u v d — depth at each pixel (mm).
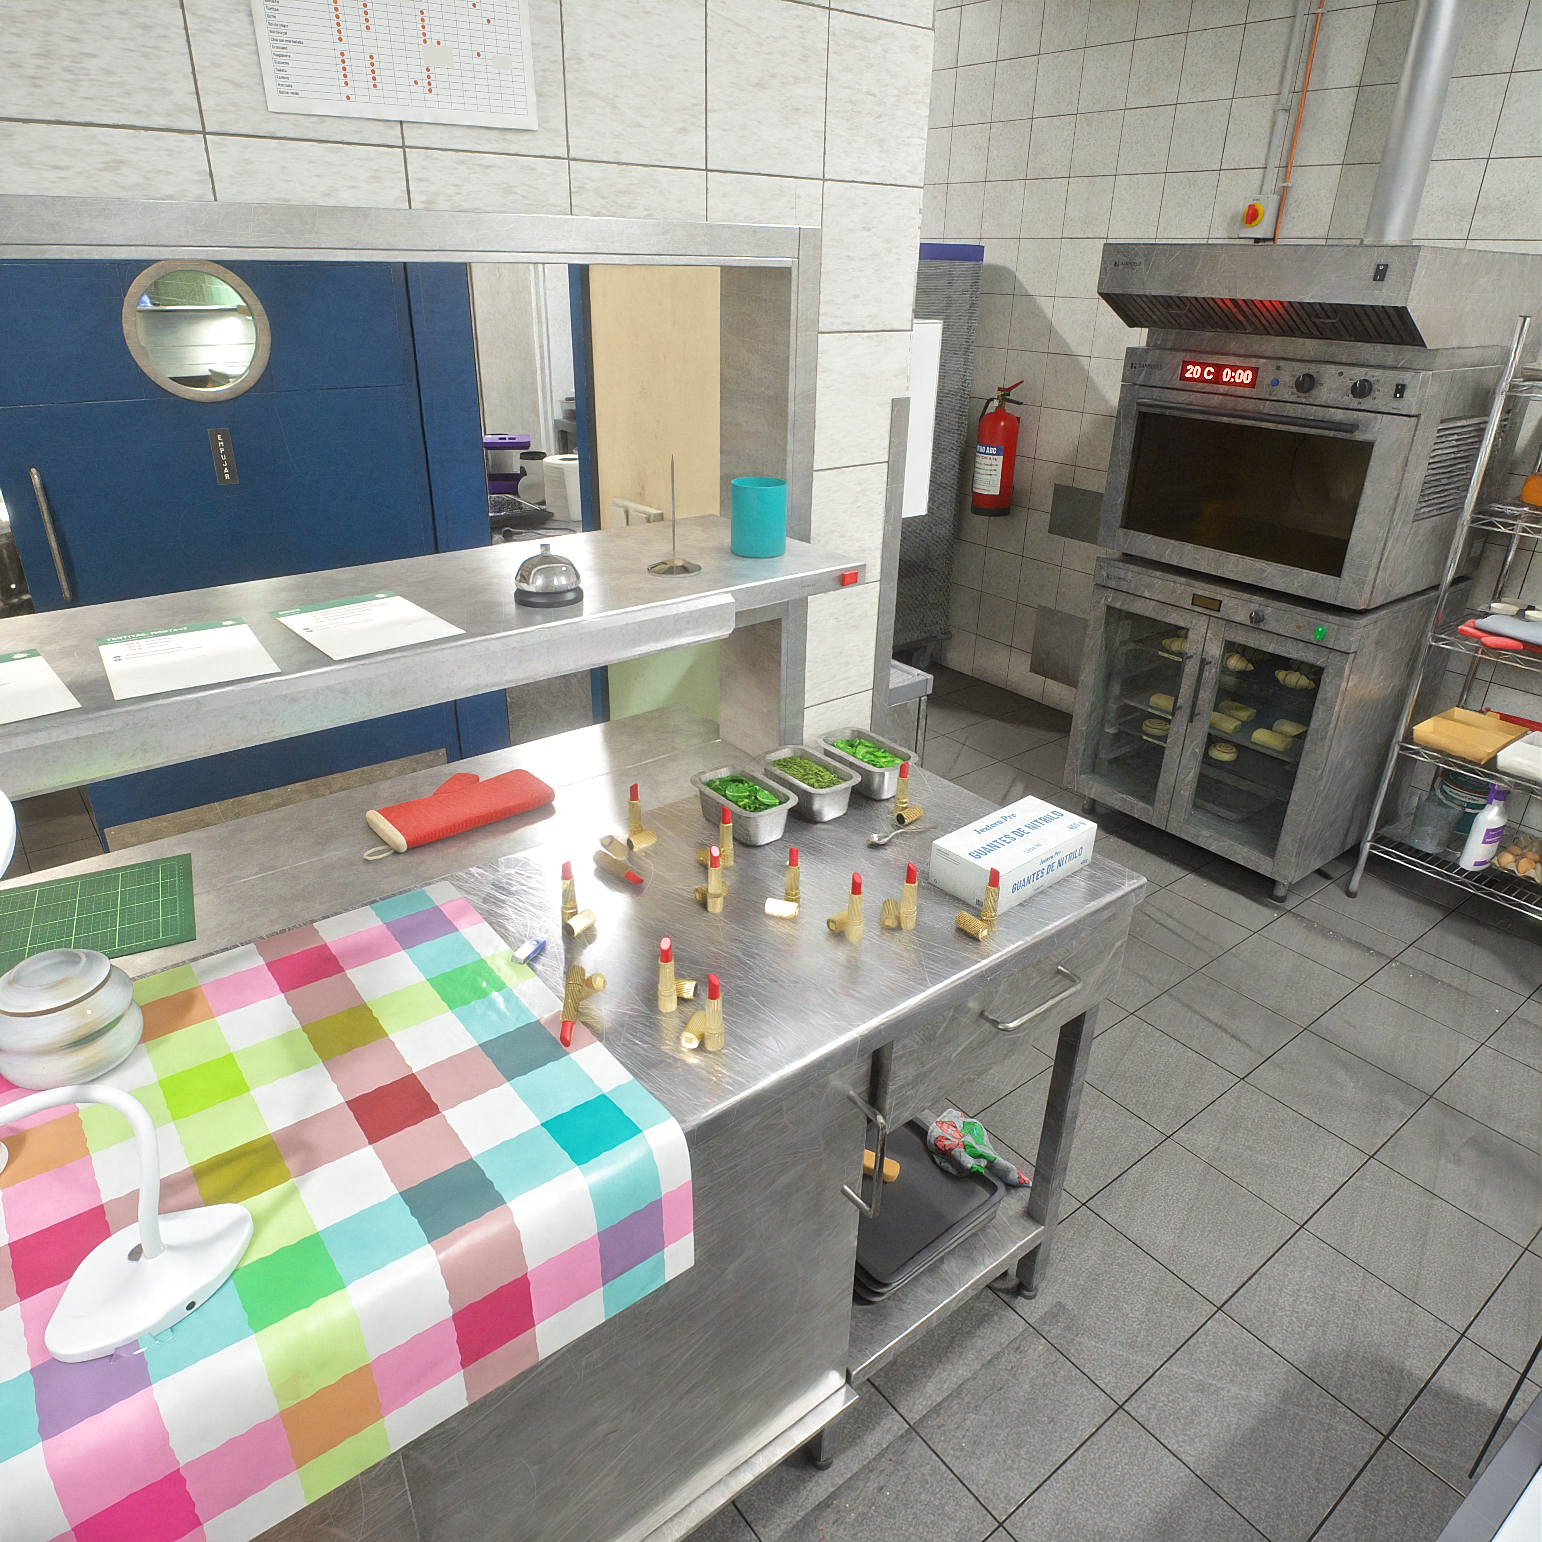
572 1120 1069
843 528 1725
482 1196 975
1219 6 3267
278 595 1304
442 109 1139
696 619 1317
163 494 2658
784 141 1410
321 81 1062
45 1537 755
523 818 1646
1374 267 2277
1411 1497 1608
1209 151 3407
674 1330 1248
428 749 3347
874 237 1557
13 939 1326
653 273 1920
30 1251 914
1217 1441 1685
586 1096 1101
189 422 2634
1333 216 3171
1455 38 2625
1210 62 3332
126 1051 1117
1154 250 2655
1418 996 2744
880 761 1728
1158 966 2845
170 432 2618
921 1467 1642
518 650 1178
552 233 1251
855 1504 1591
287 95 1048
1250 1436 1693
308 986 1257
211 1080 1110
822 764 1714
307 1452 881
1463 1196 2145
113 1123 1052
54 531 2505
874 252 1566
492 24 1140
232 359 3439
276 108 1047
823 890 1474
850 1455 1657
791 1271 1364
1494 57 2764
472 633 1185
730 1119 1109
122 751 962
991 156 4049
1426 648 2830
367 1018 1206
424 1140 1041
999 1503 1595
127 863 1502
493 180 1200
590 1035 1188
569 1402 1171
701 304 1833
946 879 1468
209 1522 842
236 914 1392
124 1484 783
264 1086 1104
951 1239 1717
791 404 1557
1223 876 3276
